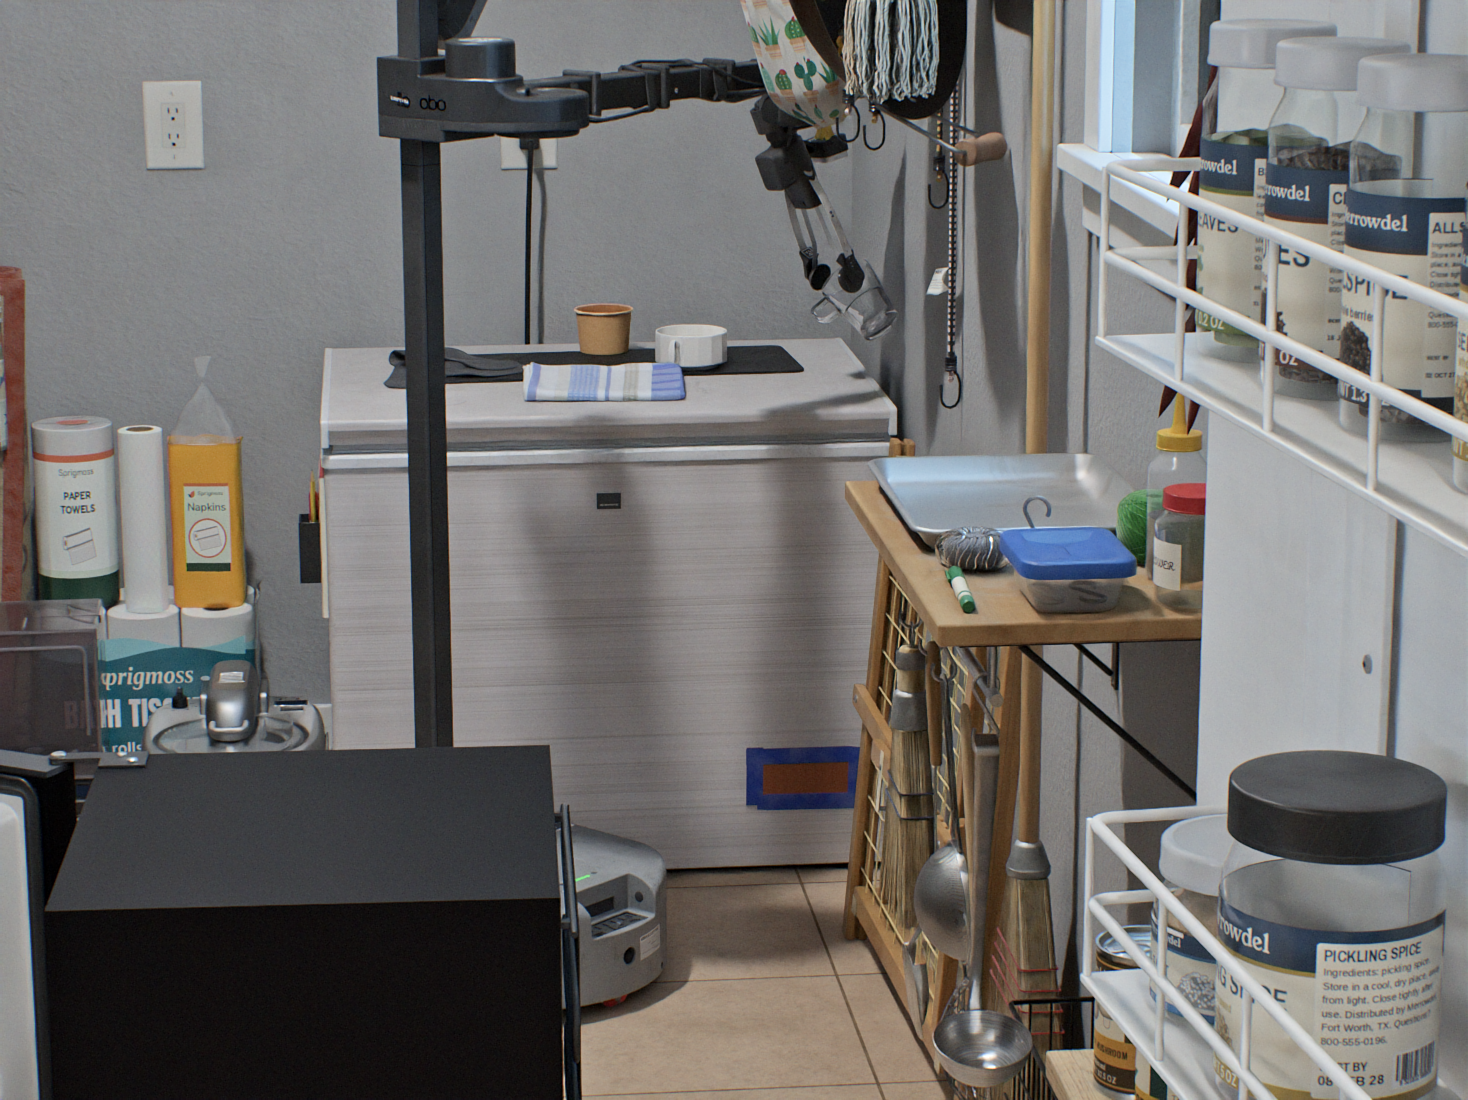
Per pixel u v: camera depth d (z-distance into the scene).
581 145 5.280
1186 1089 1.109
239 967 2.525
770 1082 4.140
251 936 2.520
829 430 4.762
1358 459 0.961
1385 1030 1.067
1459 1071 1.122
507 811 2.735
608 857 4.471
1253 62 1.085
